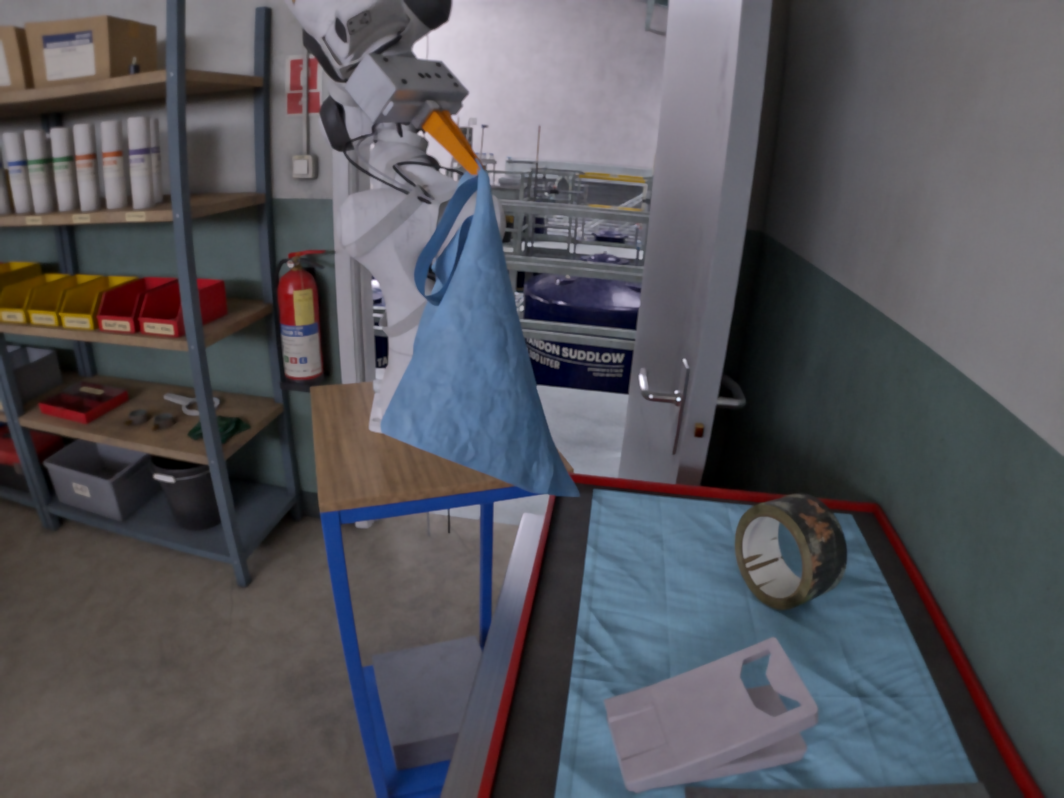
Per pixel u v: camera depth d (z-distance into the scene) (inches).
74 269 76.57
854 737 17.23
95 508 74.47
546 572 25.01
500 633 23.23
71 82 51.11
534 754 16.86
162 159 69.44
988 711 17.24
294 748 52.34
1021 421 18.95
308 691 59.30
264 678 59.94
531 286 271.08
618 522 28.64
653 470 46.66
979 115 22.03
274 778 48.74
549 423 124.51
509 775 16.10
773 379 55.35
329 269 72.86
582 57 477.49
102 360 83.41
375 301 294.08
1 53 50.68
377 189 32.78
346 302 73.78
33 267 71.50
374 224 31.93
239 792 46.52
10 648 55.45
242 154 68.17
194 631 64.45
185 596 69.61
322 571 77.81
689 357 35.72
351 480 33.02
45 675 53.30
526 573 26.75
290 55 62.63
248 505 82.08
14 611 60.61
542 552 25.65
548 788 15.76
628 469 65.96
